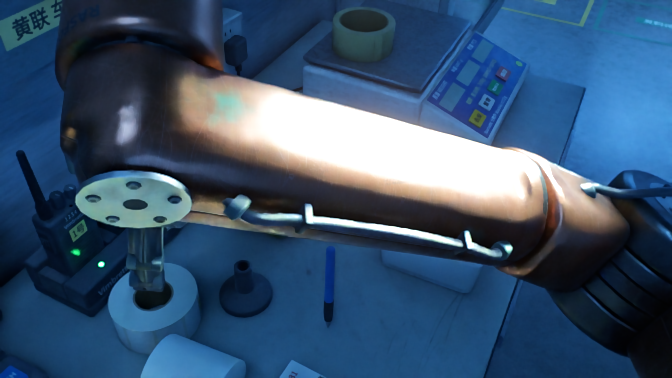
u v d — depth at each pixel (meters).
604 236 0.360
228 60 0.929
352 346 0.673
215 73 0.268
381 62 0.965
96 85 0.241
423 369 0.655
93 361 0.650
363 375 0.647
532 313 1.847
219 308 0.707
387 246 0.324
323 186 0.277
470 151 0.343
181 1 0.266
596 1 3.597
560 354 1.741
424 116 0.929
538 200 0.348
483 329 0.697
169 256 0.765
